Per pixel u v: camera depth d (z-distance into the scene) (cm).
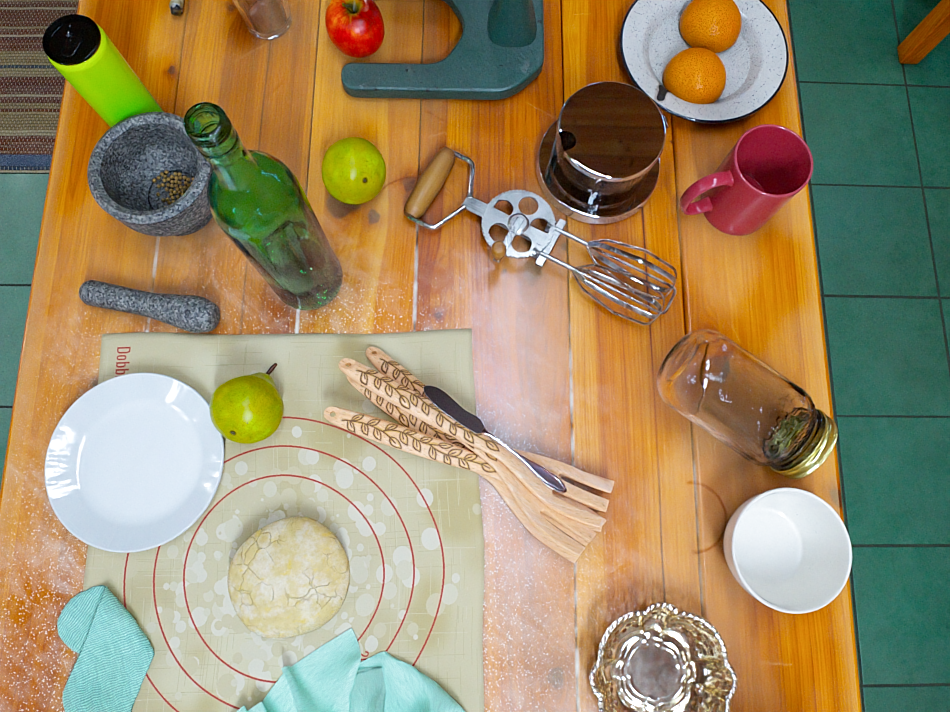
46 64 176.8
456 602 64.9
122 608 63.2
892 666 149.2
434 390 65.6
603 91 67.8
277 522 63.8
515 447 68.3
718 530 66.9
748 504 61.6
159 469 66.4
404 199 73.9
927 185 174.9
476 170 74.7
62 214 72.7
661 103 74.6
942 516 156.6
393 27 78.5
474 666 63.6
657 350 70.8
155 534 63.9
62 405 68.3
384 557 65.7
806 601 61.5
